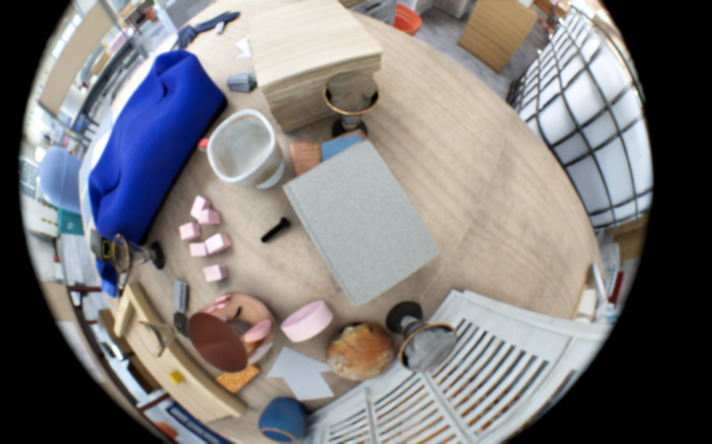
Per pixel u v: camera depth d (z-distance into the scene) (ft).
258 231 0.948
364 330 0.694
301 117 1.035
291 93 0.826
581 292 0.545
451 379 0.351
